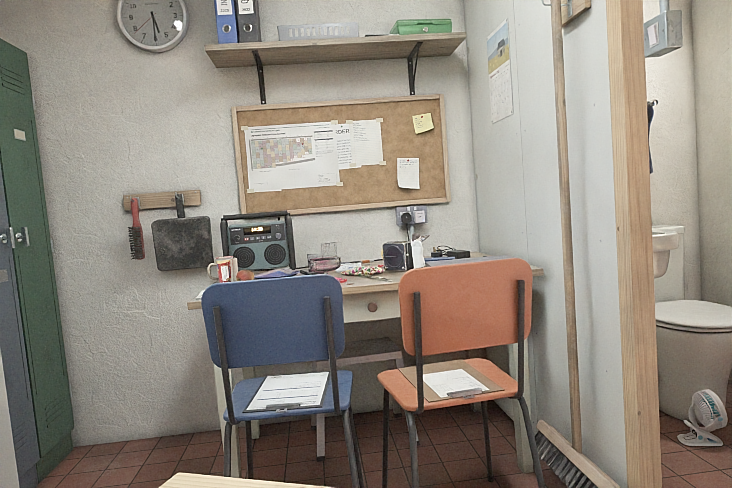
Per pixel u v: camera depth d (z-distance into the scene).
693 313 2.194
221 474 2.103
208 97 2.441
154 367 2.499
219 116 2.452
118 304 2.462
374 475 1.999
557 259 1.784
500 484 1.866
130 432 2.508
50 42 2.354
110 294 2.455
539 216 1.895
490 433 2.273
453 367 1.751
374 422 2.487
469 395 1.494
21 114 2.226
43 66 2.358
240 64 2.403
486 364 1.764
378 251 2.572
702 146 2.664
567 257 1.559
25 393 2.072
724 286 2.602
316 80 2.486
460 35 2.271
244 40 2.190
